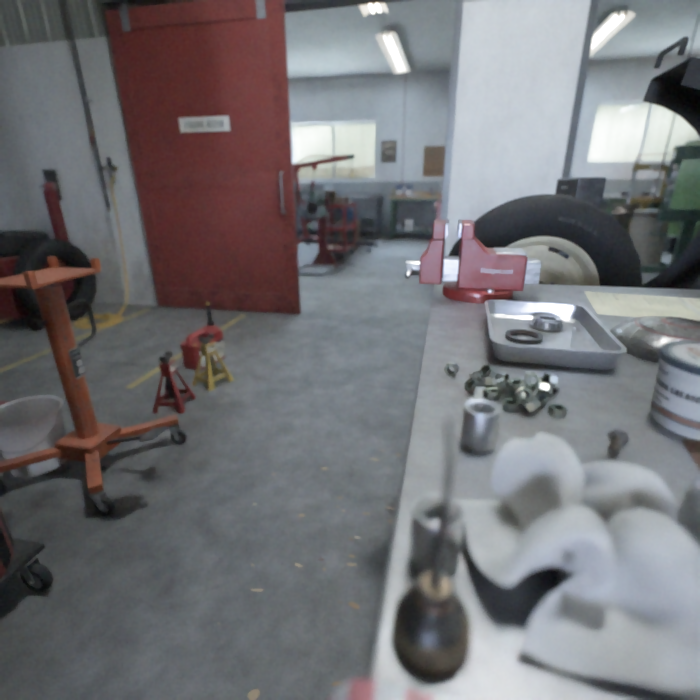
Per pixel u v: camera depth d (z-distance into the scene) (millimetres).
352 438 2029
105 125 3760
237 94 3373
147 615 1200
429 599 233
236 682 1036
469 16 2914
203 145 3579
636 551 263
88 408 1718
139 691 1019
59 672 1061
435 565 231
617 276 1507
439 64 8160
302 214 5433
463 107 3116
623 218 8865
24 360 2980
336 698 238
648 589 259
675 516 312
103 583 1298
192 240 3920
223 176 3632
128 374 2744
